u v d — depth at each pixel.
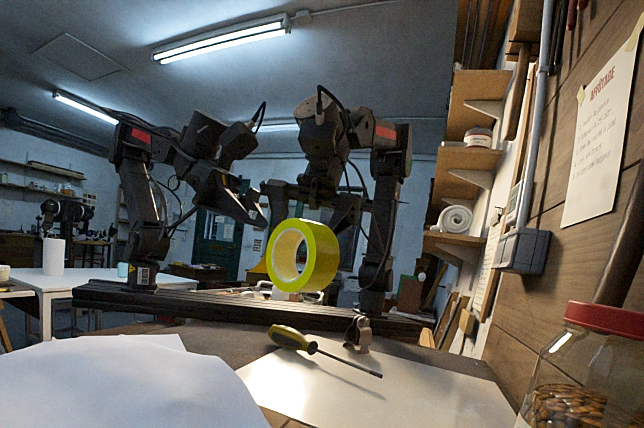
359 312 0.770
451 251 1.223
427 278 3.355
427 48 1.777
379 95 2.488
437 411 0.353
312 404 0.332
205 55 2.249
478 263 1.160
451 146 1.031
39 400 0.216
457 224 1.087
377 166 0.677
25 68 2.516
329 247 0.360
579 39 0.373
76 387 0.234
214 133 0.456
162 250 0.626
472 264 1.191
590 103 0.333
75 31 1.976
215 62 2.338
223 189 0.411
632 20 0.253
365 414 0.325
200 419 0.217
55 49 2.203
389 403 0.360
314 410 0.319
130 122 0.468
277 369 0.420
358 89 2.455
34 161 4.005
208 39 1.984
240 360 0.441
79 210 2.249
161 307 0.623
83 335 0.449
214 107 3.217
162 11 1.759
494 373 0.561
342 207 0.396
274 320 0.672
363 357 0.532
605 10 0.303
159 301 0.613
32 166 3.983
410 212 3.783
